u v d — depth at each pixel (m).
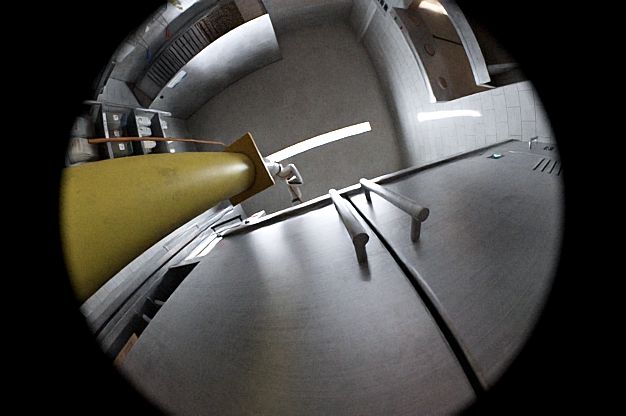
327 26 0.924
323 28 0.946
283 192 2.026
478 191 0.146
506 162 0.151
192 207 0.175
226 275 0.223
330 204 0.382
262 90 1.404
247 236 0.386
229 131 1.624
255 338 0.097
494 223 0.084
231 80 1.226
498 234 0.071
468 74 0.962
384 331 0.074
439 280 0.085
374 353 0.061
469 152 0.319
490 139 0.407
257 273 0.205
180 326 0.110
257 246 0.300
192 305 0.155
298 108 1.540
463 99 0.469
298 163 1.855
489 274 0.054
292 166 0.925
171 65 0.552
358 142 1.726
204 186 0.196
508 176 0.113
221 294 0.173
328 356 0.070
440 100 0.627
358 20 0.725
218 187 0.241
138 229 0.077
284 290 0.155
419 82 0.778
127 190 0.063
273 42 0.844
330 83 1.382
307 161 1.845
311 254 0.208
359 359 0.060
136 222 0.074
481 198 0.129
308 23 0.871
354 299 0.114
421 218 0.123
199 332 0.103
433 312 0.071
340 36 1.010
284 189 2.007
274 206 2.117
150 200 0.093
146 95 0.625
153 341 0.071
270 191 2.018
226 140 1.676
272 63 1.224
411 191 0.266
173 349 0.070
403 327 0.069
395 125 1.571
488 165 0.190
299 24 0.866
